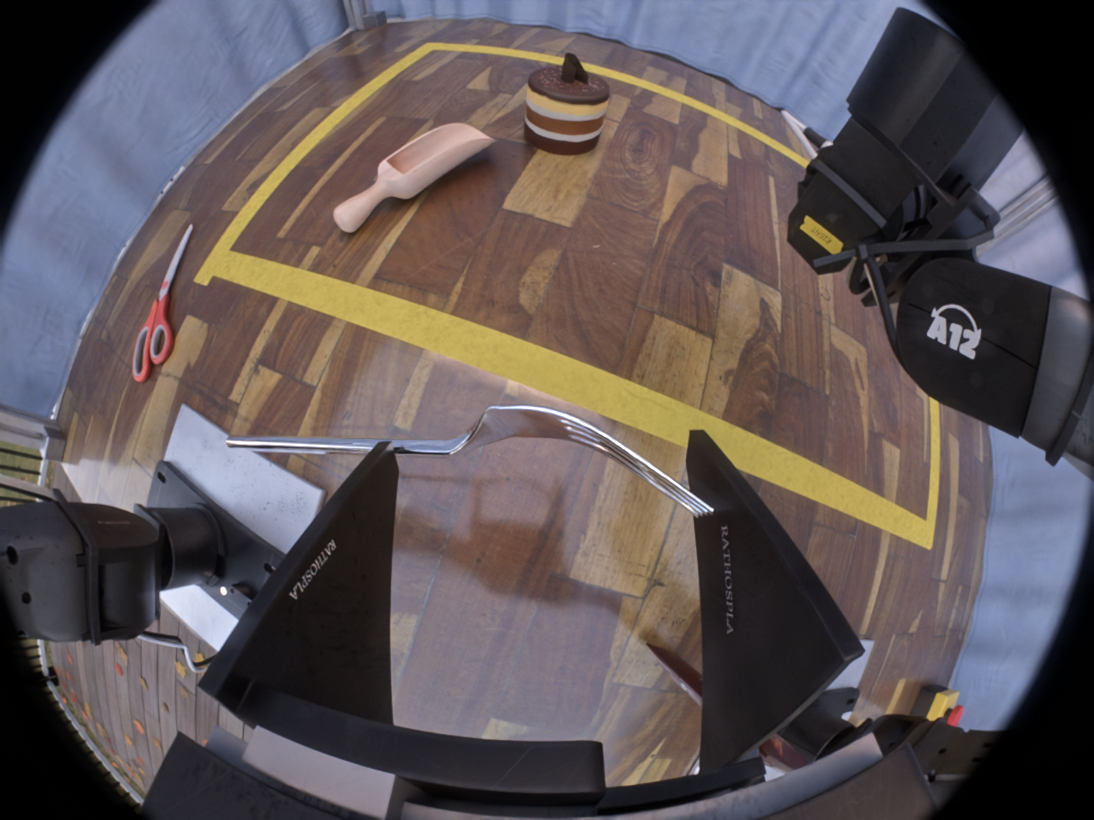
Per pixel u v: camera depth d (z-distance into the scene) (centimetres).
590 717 20.8
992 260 29.1
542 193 30.5
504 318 27.2
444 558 23.0
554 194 30.5
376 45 39.1
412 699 20.3
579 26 41.7
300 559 5.3
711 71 42.3
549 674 21.6
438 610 22.2
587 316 27.7
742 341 28.5
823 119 38.2
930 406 29.8
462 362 26.2
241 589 18.8
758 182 34.4
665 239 30.3
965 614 23.3
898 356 10.4
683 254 30.0
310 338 25.8
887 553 25.0
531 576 23.2
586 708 21.0
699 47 38.1
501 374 26.1
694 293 29.1
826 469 26.5
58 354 19.5
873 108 6.1
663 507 24.8
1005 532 22.3
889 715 11.3
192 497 20.2
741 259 30.7
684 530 24.6
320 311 26.3
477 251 28.4
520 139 32.4
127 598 8.8
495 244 28.7
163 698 70.1
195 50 17.7
